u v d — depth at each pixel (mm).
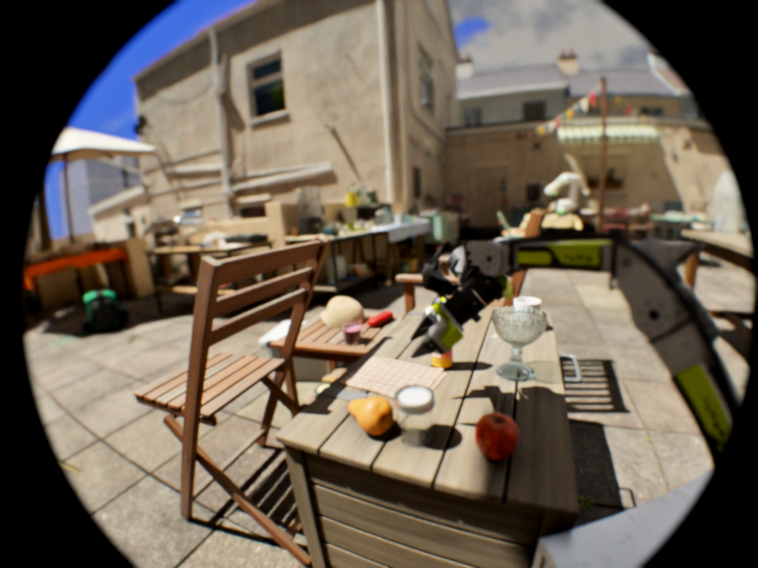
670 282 269
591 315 2669
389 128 6069
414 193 6757
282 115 6904
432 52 7490
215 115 7650
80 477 1076
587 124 7415
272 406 1223
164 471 1175
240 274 677
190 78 7668
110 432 1402
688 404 287
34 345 2574
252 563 826
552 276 4190
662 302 300
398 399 541
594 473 1069
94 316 2755
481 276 543
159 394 896
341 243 4239
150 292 4431
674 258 286
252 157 7530
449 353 796
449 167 9211
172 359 2245
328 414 655
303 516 659
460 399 682
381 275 4771
